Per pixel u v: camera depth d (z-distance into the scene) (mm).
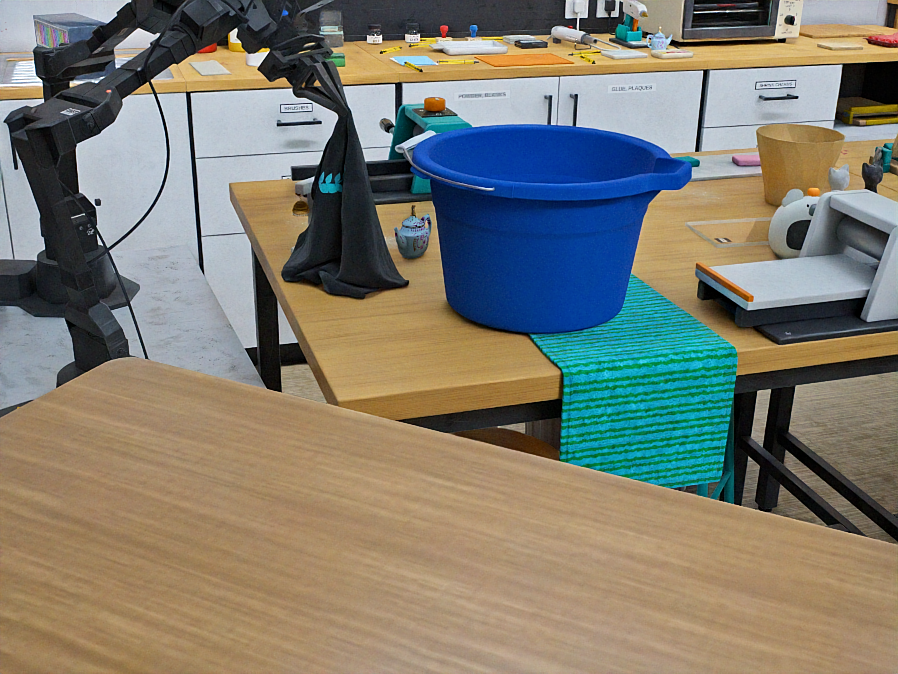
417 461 821
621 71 3379
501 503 769
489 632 640
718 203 1993
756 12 3839
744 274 1501
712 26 3810
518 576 691
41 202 1390
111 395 915
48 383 1678
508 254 1363
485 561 705
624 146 1523
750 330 1451
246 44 1513
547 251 1352
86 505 759
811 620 655
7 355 1769
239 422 874
